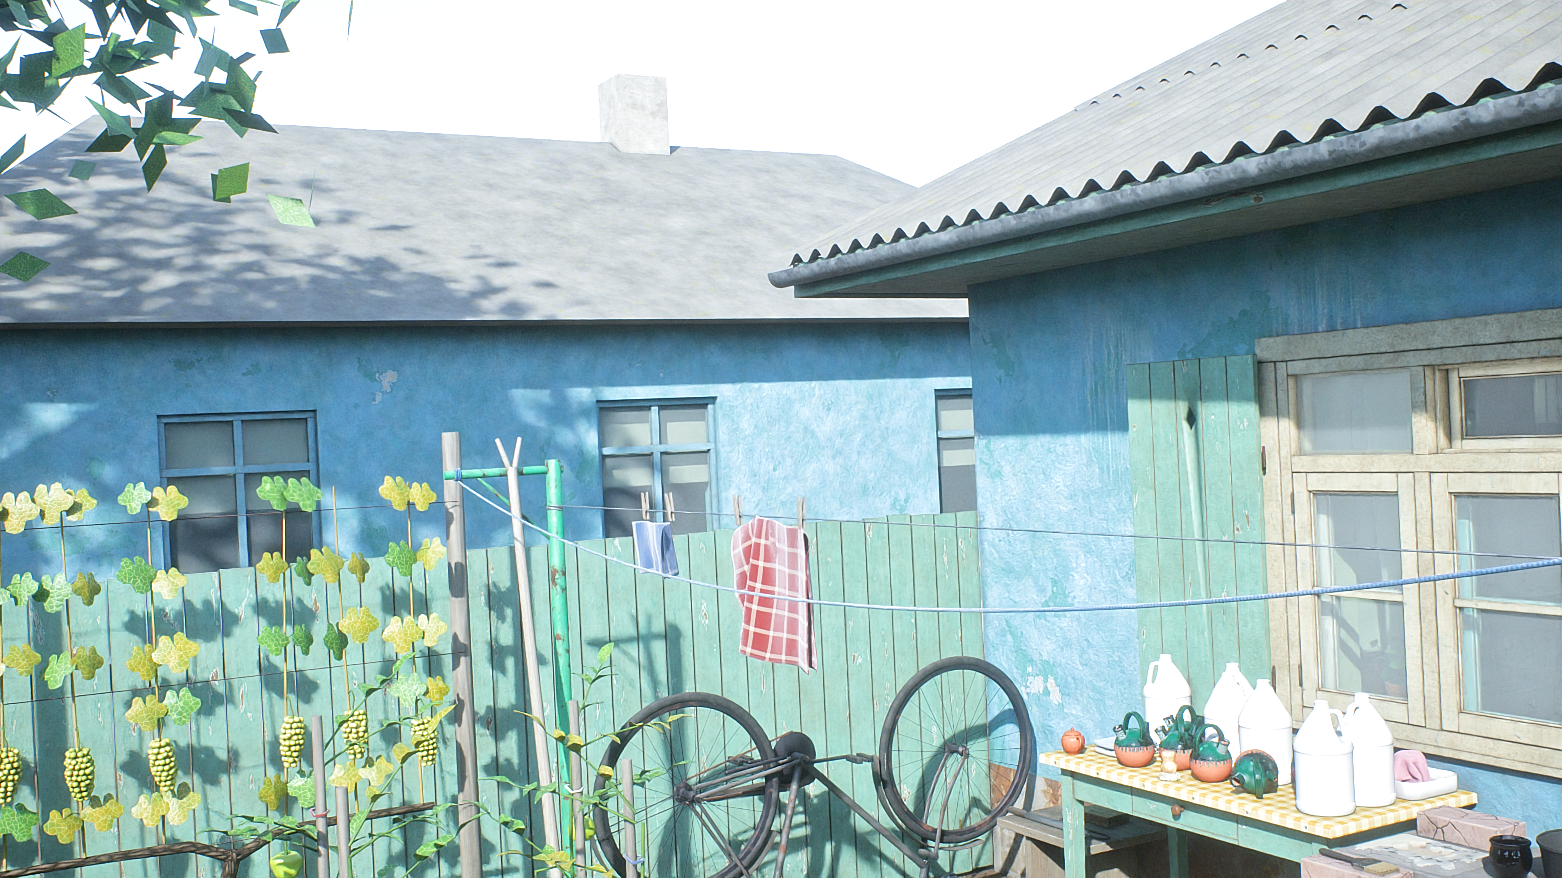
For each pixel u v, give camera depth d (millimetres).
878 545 6063
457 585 4871
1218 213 4243
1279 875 4955
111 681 4720
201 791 4820
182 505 4388
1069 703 5841
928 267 5450
